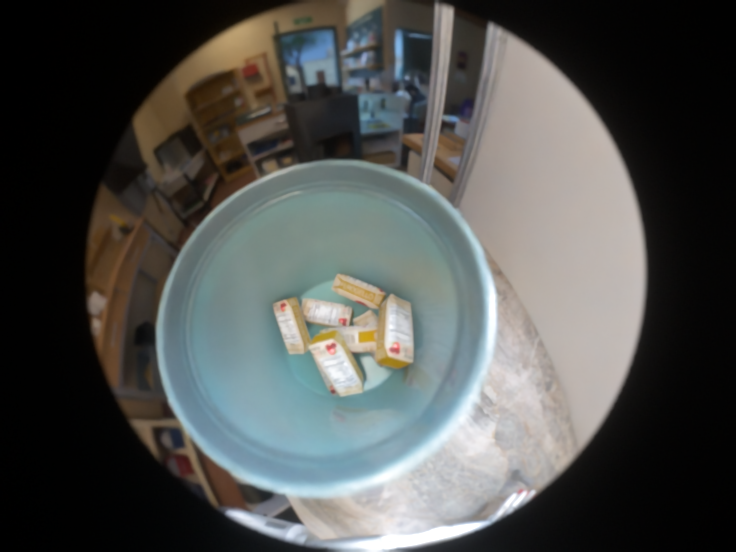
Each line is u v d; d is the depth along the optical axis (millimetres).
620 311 107
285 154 1400
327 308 345
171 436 465
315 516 147
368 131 1419
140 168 606
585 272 180
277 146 1267
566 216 195
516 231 332
